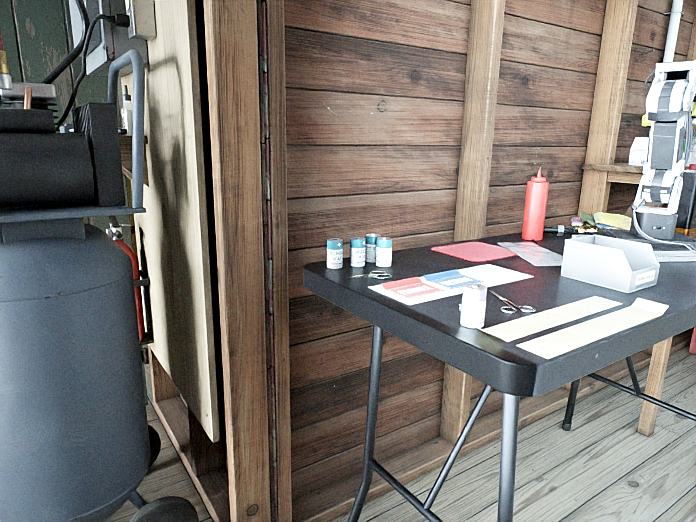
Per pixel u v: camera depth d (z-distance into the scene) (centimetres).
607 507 138.2
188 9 91.8
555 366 61.3
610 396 198.8
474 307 69.6
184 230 111.9
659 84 107.4
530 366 59.5
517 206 161.3
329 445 137.4
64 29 144.6
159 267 138.2
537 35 148.5
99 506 107.2
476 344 65.1
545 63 153.3
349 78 115.4
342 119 116.8
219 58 89.1
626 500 141.1
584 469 154.1
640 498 141.9
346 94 115.9
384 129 124.3
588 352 65.3
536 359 60.9
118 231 146.2
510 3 139.4
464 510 136.3
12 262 91.6
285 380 113.0
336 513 132.0
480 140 134.0
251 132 95.5
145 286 157.3
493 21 125.6
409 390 151.5
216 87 90.0
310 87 110.2
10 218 87.0
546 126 160.6
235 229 98.1
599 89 169.3
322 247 121.8
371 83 119.1
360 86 117.5
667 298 85.7
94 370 101.0
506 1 138.4
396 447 153.2
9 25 137.2
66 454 100.6
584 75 166.0
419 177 134.4
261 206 100.2
